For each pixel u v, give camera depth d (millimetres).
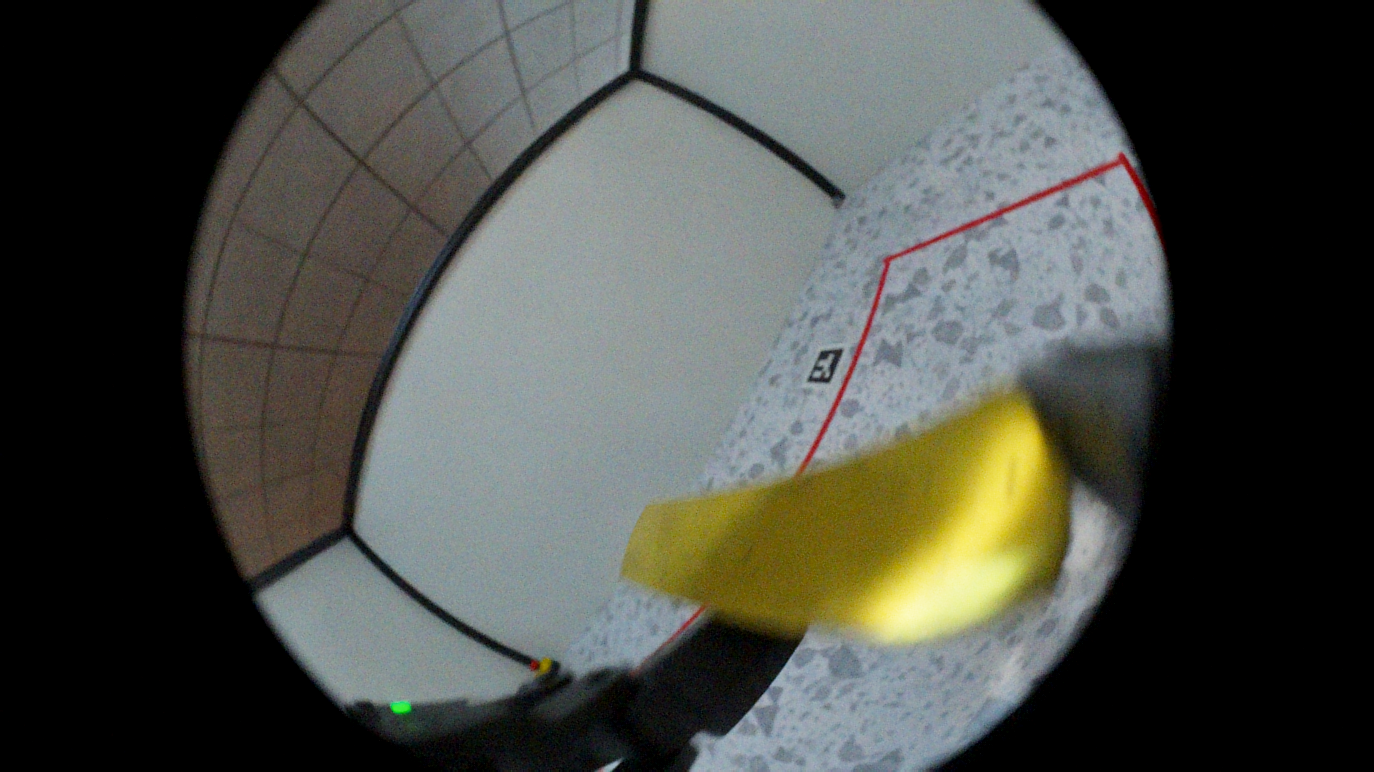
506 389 591
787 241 749
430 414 546
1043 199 121
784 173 773
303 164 366
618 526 609
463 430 561
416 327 554
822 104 544
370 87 470
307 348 844
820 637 159
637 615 428
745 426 596
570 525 588
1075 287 84
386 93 590
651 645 325
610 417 630
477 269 597
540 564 561
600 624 508
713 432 669
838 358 431
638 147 695
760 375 681
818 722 77
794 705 108
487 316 595
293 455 736
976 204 242
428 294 561
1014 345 149
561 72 1644
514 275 614
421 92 793
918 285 323
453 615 471
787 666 155
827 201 795
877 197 564
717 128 747
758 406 597
